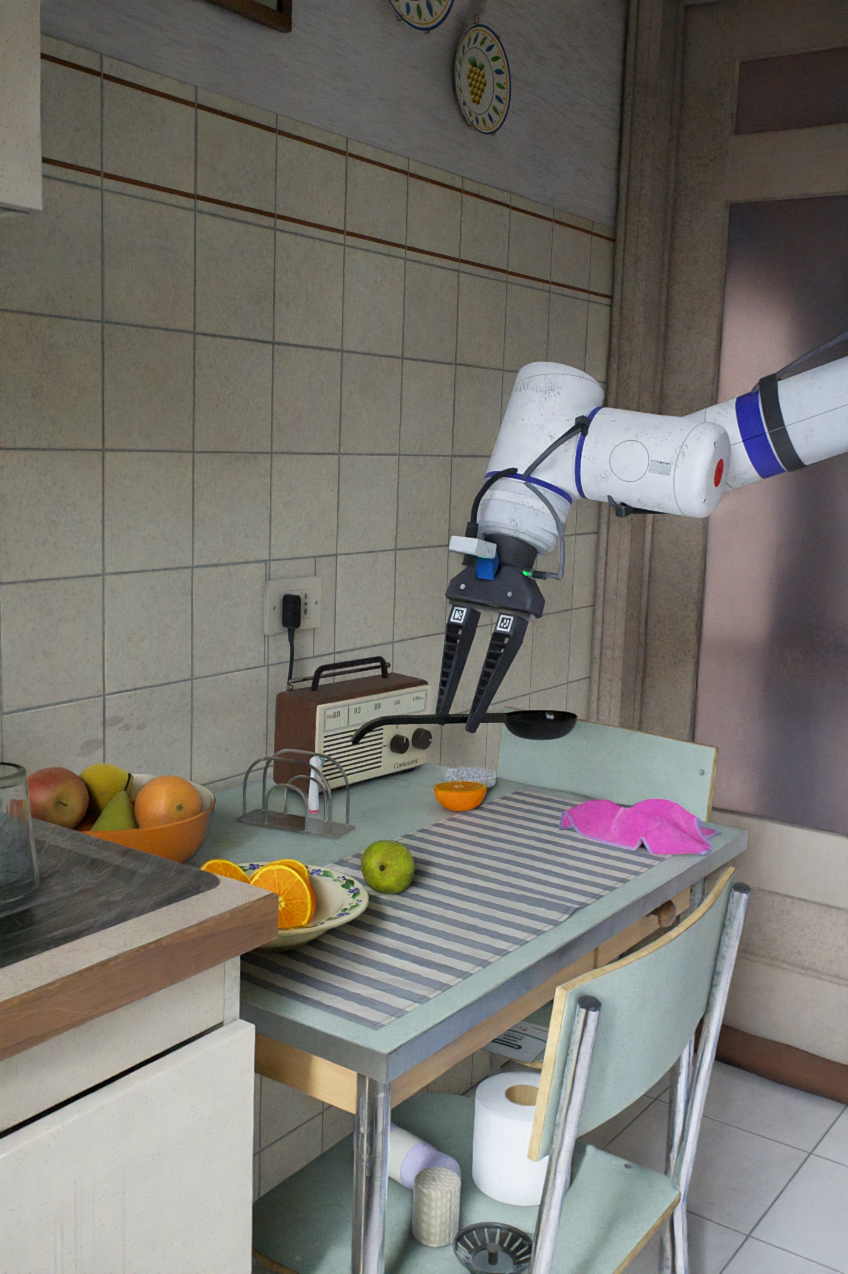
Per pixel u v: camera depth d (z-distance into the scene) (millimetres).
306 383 1839
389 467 2026
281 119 1733
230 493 1738
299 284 1802
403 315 2011
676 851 1569
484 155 2152
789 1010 2607
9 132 1012
